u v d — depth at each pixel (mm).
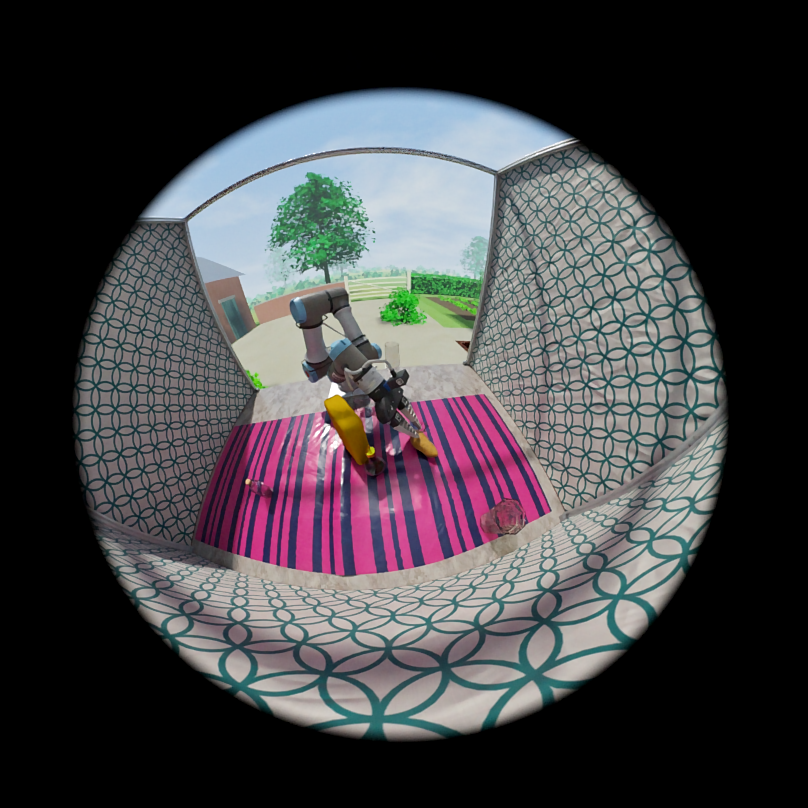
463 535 330
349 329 438
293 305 322
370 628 96
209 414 433
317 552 298
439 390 711
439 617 107
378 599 189
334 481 426
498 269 450
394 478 445
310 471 452
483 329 674
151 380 168
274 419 604
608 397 207
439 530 344
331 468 461
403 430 428
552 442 395
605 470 212
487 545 305
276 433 551
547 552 172
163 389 217
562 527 249
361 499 402
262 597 126
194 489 299
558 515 317
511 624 57
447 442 525
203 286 288
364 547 317
